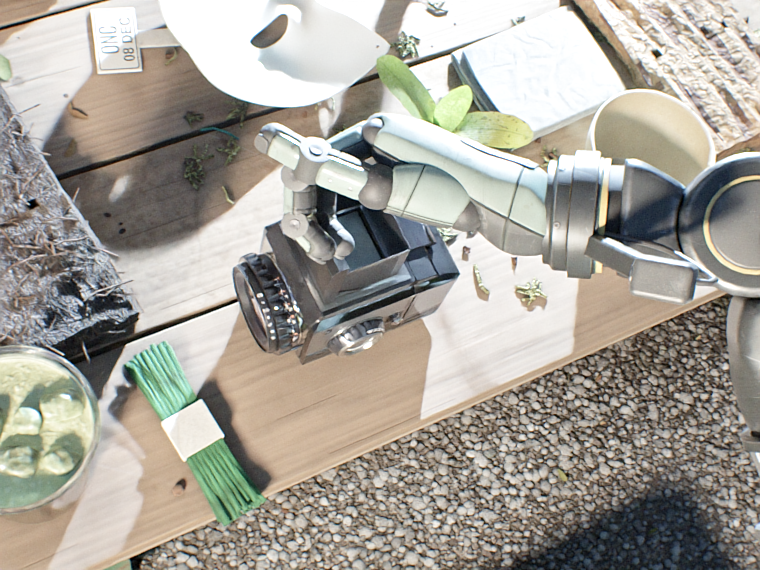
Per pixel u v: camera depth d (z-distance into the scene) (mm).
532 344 822
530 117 882
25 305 743
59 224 768
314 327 714
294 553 1564
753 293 505
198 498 734
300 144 525
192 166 829
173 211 812
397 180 526
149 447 742
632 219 518
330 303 708
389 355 798
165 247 800
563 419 1721
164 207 812
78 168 812
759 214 498
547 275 847
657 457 1724
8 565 697
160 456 741
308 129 860
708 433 1756
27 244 760
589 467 1698
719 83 922
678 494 1707
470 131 842
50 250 759
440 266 743
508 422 1703
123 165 819
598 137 867
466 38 920
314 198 576
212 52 847
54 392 626
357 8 912
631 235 518
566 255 536
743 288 505
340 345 740
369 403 781
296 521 1581
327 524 1592
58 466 608
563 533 1648
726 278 506
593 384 1750
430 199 526
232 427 757
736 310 529
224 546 1554
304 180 532
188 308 785
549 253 539
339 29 875
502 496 1655
